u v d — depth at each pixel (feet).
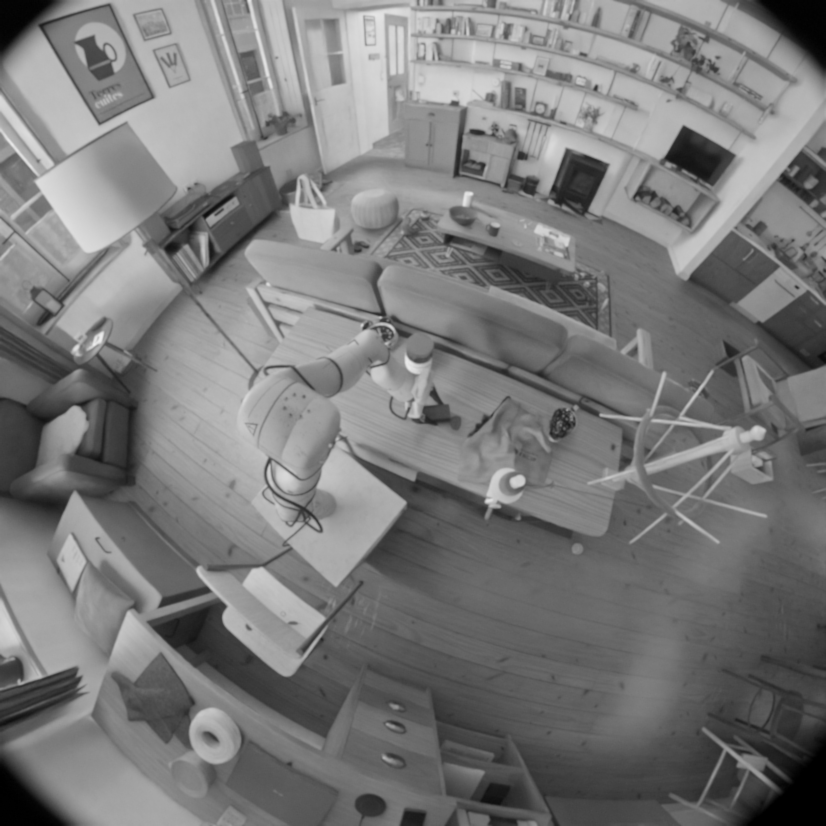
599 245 8.277
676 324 6.805
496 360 2.968
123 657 1.698
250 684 3.374
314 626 2.797
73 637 2.043
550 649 3.678
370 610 4.092
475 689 3.453
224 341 6.361
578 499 2.358
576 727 2.943
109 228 1.576
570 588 4.125
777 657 2.614
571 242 5.973
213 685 1.769
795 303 5.314
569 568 4.281
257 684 3.388
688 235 7.378
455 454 2.562
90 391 4.184
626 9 2.818
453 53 6.065
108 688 1.494
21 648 1.287
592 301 6.716
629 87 4.779
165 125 4.117
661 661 3.271
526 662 3.612
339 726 2.422
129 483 4.624
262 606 2.148
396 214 7.790
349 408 2.746
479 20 4.750
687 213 7.039
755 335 6.953
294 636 1.989
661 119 5.065
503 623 3.947
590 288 7.164
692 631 3.420
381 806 1.257
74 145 2.614
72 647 1.901
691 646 3.283
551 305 6.773
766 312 6.452
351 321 3.186
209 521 4.614
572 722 3.001
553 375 2.812
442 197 9.154
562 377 2.698
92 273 4.533
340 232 4.938
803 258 4.656
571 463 2.503
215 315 6.760
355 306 3.274
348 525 2.855
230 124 5.673
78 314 4.499
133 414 5.539
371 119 11.206
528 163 9.078
